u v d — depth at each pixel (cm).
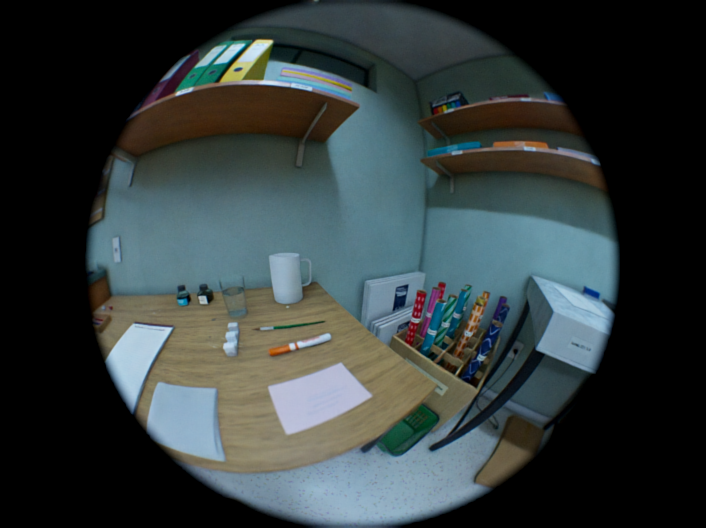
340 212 68.5
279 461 5.2
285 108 28.1
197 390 9.3
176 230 31.3
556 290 19.8
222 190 39.6
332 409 14.9
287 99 24.1
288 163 50.7
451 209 84.9
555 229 27.0
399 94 66.7
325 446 8.9
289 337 30.1
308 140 51.6
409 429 46.4
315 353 26.5
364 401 16.7
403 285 87.8
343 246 73.4
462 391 34.6
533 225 39.5
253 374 18.1
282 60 28.1
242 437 6.6
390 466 24.5
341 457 31.4
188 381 9.8
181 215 31.5
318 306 45.8
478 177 63.5
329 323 37.5
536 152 17.9
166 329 15.9
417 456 27.5
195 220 35.9
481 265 71.0
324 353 26.9
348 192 68.1
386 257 90.2
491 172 55.0
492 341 33.3
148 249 22.6
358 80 59.0
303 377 20.2
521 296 47.7
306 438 9.7
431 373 48.7
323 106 29.4
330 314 41.9
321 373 21.7
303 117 34.6
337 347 29.0
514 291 52.0
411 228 97.4
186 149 23.4
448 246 90.4
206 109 13.9
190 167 28.0
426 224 103.9
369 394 17.9
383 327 72.3
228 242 45.8
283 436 9.1
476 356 37.8
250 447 5.6
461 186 75.2
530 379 27.6
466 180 71.1
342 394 17.8
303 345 27.0
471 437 26.6
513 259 52.7
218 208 40.6
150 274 24.3
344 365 24.2
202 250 40.0
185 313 25.9
